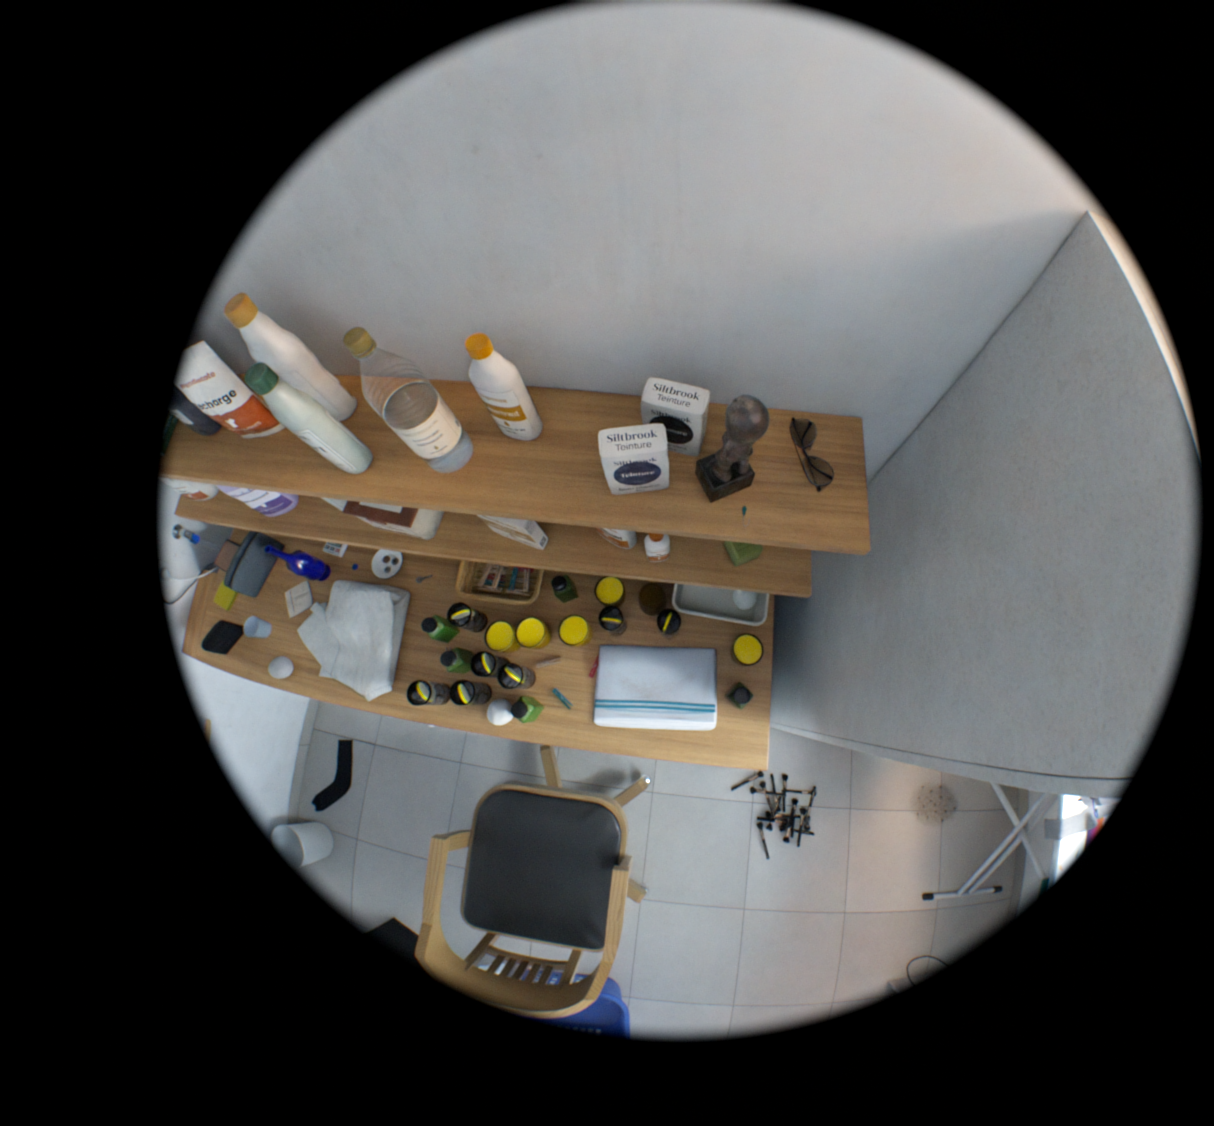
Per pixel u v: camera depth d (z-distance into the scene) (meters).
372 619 1.278
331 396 0.708
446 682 1.272
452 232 0.514
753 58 0.326
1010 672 0.475
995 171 0.376
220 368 0.595
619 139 0.405
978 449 0.586
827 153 0.396
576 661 1.303
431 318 0.656
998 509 0.533
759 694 1.276
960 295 0.522
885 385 0.695
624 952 1.693
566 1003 0.975
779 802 1.891
